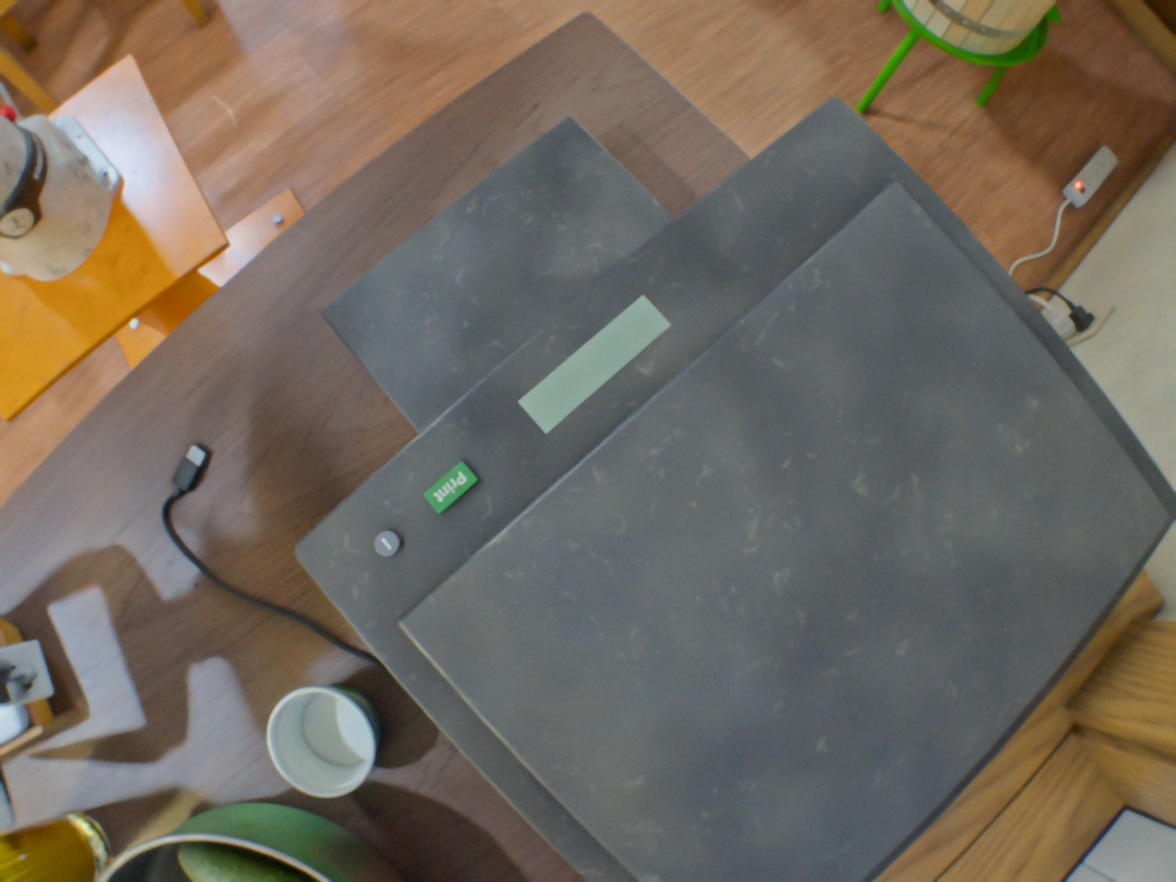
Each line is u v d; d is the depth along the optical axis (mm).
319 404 510
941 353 348
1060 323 964
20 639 464
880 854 307
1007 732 326
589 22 570
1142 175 1320
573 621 321
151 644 476
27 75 1118
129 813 453
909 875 348
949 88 1414
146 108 733
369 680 481
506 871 462
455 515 334
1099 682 354
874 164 372
